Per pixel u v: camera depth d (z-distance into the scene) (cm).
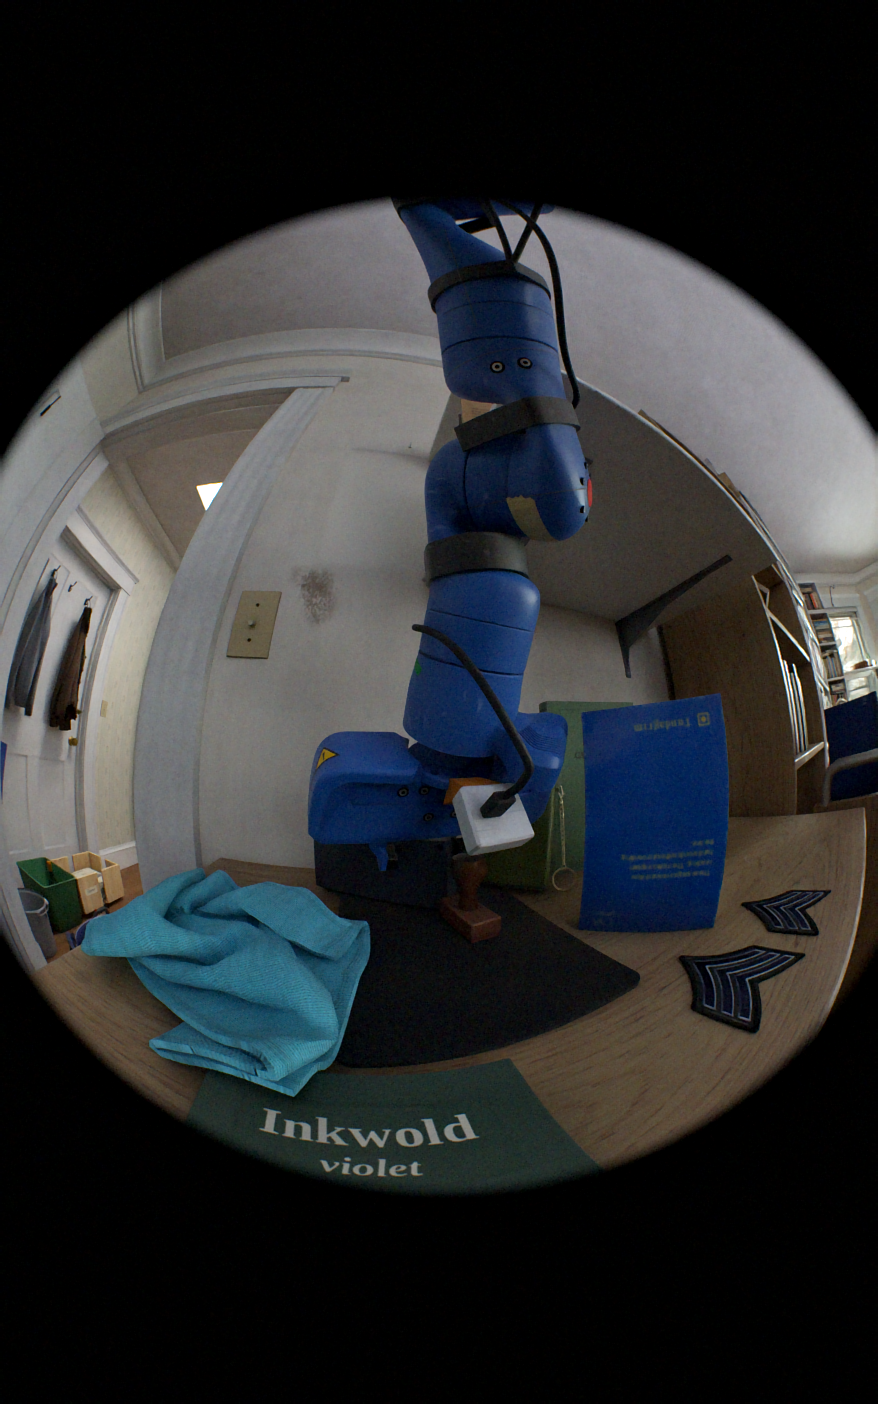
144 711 30.7
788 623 66.1
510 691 17.8
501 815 15.3
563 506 13.5
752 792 36.9
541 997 10.5
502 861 29.0
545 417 10.3
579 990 10.4
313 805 17.2
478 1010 10.0
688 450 60.5
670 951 11.5
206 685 35.8
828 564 121.2
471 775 20.4
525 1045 7.1
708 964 8.4
